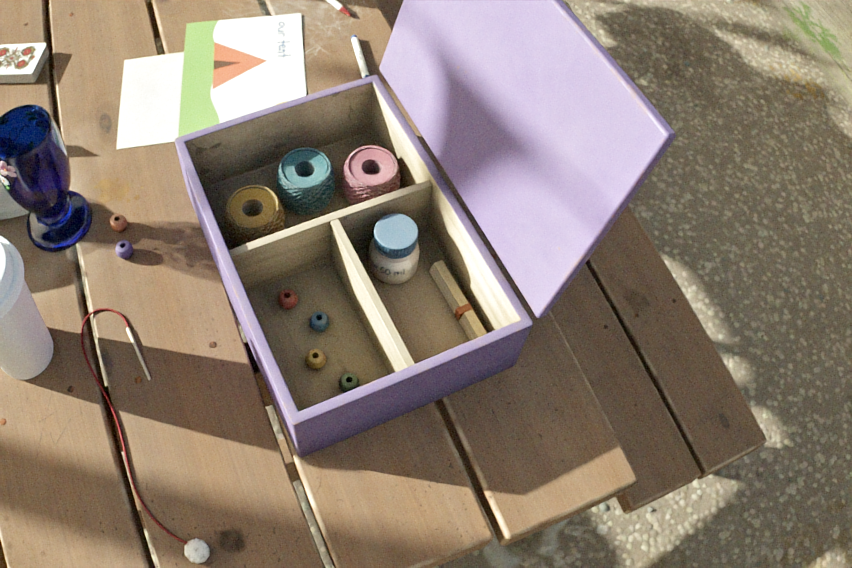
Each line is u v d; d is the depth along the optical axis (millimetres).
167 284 750
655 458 1018
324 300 751
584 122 562
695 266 1730
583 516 1411
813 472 1487
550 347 753
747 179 1888
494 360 697
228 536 629
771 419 1545
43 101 860
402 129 768
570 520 1405
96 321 721
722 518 1424
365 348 729
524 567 1352
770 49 2187
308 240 724
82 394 680
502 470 685
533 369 740
